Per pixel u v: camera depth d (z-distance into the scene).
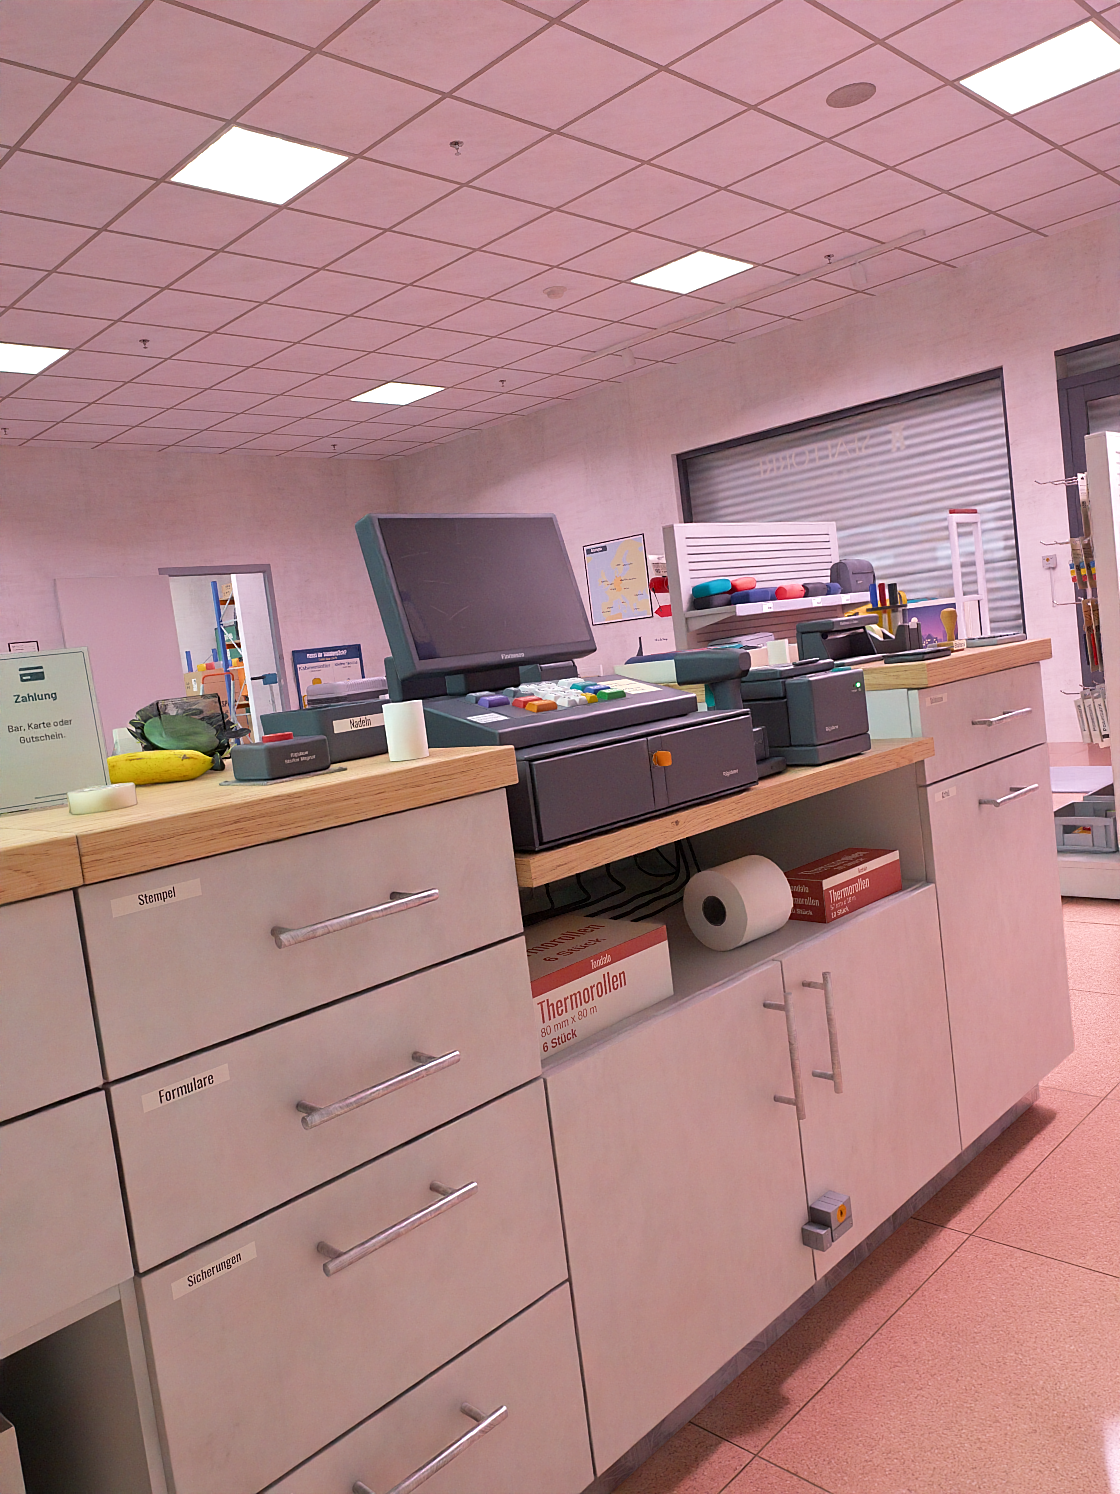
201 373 7.780
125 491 9.835
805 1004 1.555
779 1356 1.567
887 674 1.841
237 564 10.578
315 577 11.179
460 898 1.125
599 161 5.158
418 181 5.133
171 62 3.925
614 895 2.018
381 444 10.973
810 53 4.410
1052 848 2.173
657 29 4.099
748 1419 1.450
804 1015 1.553
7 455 9.147
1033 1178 1.959
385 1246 1.049
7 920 0.822
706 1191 1.389
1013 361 7.312
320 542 11.232
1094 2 4.289
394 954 1.066
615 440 9.730
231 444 10.146
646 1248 1.307
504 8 3.847
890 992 1.720
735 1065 1.438
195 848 0.906
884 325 7.887
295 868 0.993
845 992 1.629
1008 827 2.036
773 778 1.547
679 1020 1.362
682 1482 1.357
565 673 1.981
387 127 4.587
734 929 1.560
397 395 9.153
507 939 1.176
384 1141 1.052
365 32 3.888
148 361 7.355
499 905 1.162
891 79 4.710
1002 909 2.008
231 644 13.387
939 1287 1.680
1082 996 2.796
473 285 6.650
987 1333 1.562
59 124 4.247
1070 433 7.135
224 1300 0.933
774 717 1.649
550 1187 1.201
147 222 5.214
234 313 6.624
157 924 0.902
